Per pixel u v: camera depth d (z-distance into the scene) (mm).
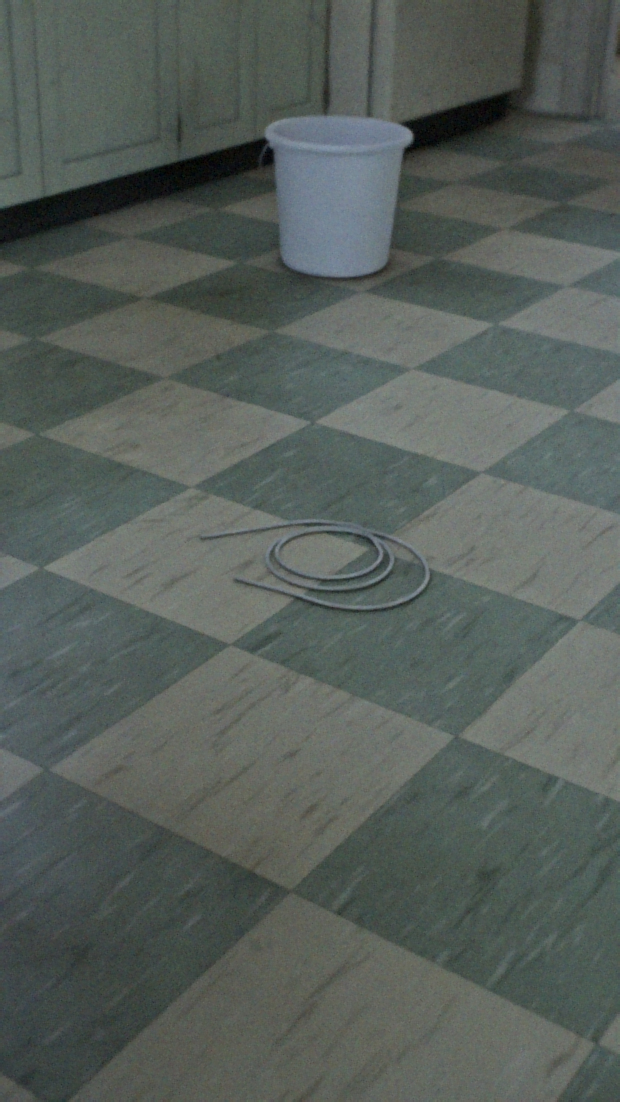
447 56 3926
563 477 2137
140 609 1761
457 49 3959
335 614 1764
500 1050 1161
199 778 1466
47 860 1348
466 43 3990
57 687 1605
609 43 4422
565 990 1221
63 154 3092
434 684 1632
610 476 2145
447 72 3951
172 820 1405
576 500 2069
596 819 1426
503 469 2156
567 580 1858
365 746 1523
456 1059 1151
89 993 1202
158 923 1278
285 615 1758
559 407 2380
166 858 1356
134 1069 1133
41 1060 1138
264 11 3502
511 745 1532
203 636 1709
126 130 3233
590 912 1307
